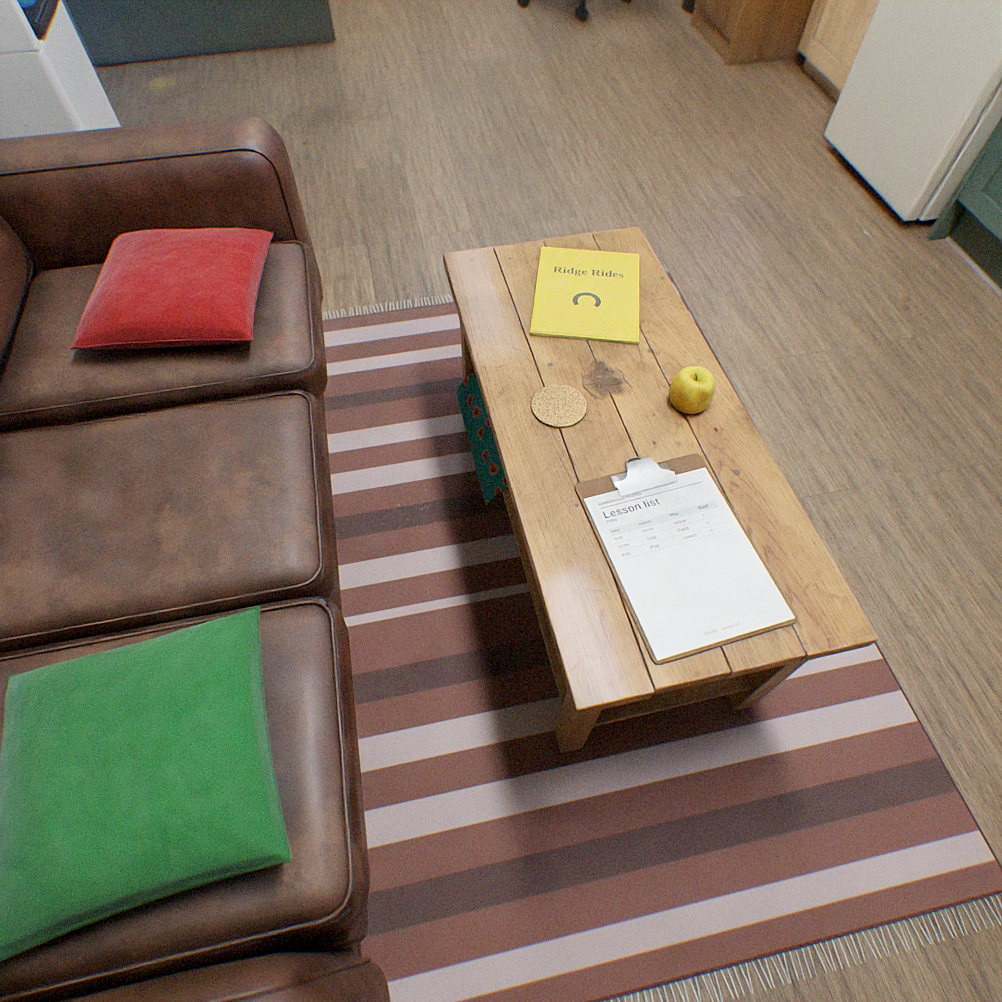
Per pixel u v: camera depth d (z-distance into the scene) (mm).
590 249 1402
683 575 960
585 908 1096
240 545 1028
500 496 1561
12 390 1203
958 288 1996
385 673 1320
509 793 1196
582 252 1382
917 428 1687
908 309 1940
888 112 2101
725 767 1221
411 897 1105
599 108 2610
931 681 1318
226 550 1022
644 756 1232
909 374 1794
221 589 1008
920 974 1051
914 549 1488
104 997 611
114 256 1269
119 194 1344
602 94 2674
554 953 1062
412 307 1946
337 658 949
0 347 1184
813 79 2742
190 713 781
